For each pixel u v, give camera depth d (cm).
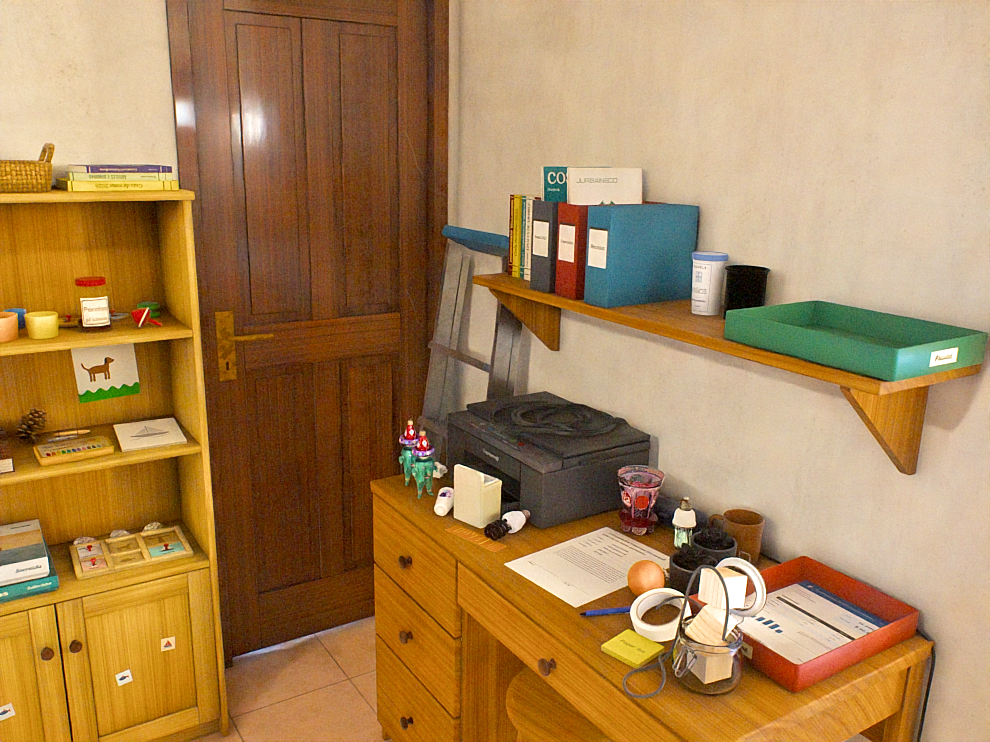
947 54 136.8
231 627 265.3
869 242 152.4
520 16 230.6
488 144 251.5
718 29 174.9
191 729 231.0
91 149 212.0
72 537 228.3
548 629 154.2
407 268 269.3
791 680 134.4
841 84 153.2
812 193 161.0
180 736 229.7
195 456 218.3
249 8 226.5
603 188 188.9
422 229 268.9
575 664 147.5
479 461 216.9
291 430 261.2
